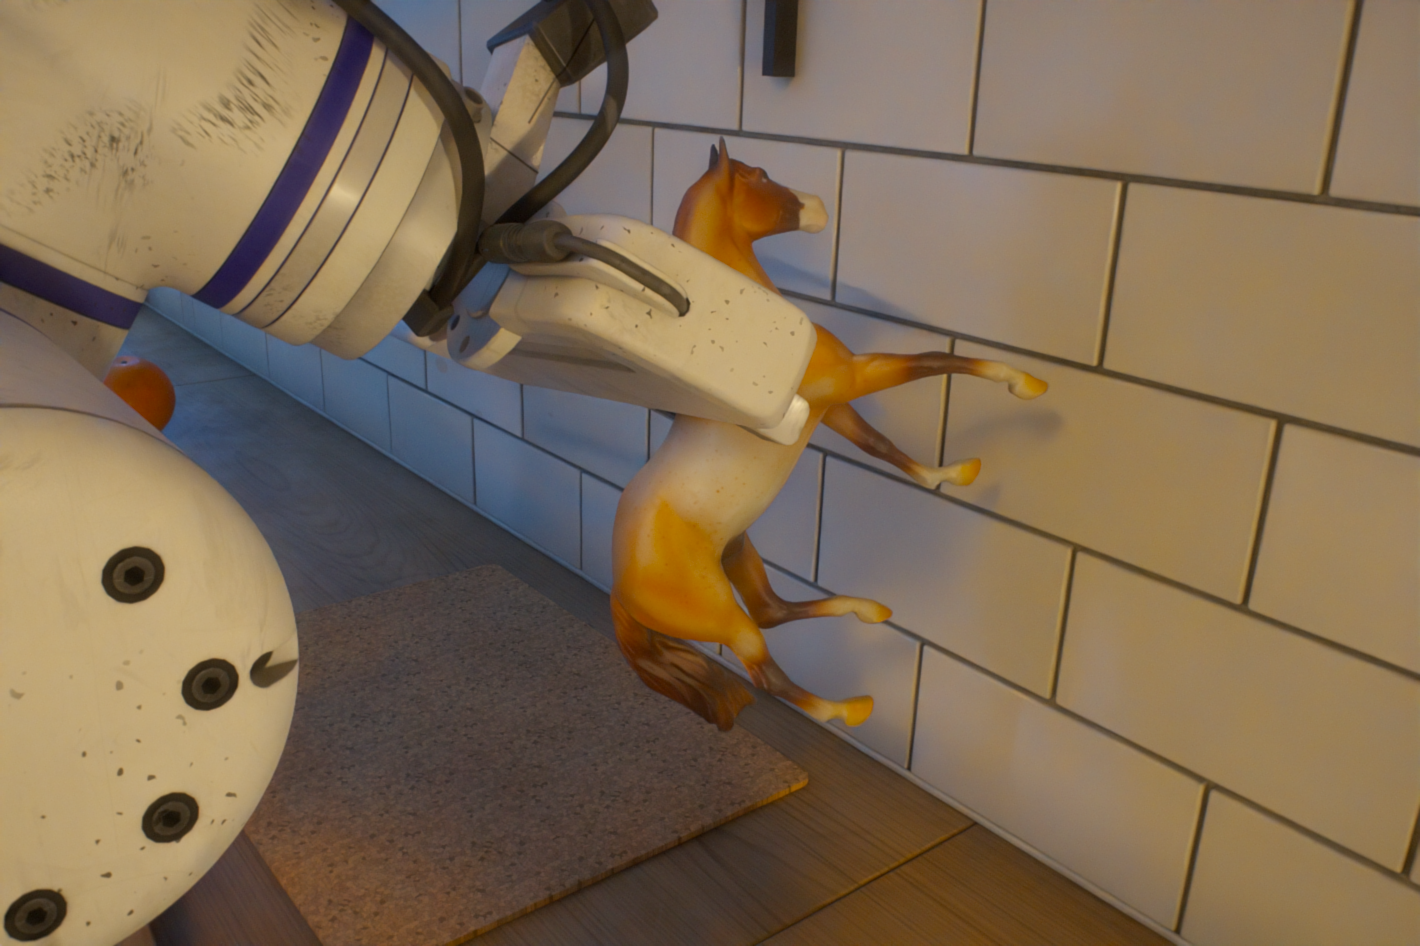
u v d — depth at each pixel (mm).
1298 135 395
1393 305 382
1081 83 455
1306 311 405
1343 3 376
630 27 392
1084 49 451
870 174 548
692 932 491
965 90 498
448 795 570
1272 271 411
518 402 846
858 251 563
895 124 531
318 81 317
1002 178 492
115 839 193
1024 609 525
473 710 643
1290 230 404
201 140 305
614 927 492
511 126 384
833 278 581
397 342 987
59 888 189
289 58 313
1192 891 482
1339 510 408
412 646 709
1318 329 402
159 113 299
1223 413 435
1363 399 395
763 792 580
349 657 694
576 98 722
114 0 288
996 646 542
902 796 587
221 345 1371
